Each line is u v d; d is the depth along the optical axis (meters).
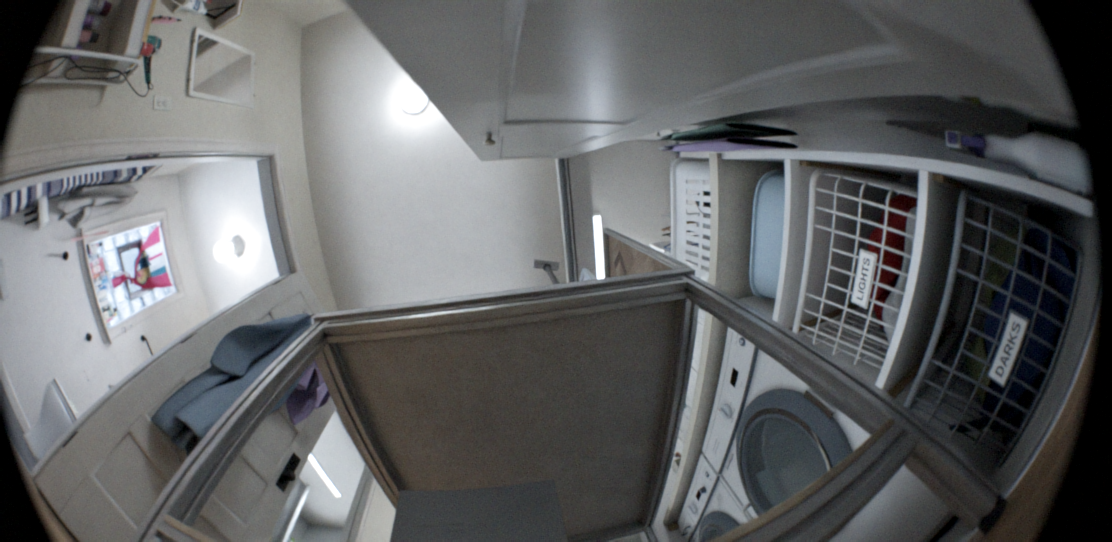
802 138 1.037
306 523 3.009
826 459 0.437
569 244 1.943
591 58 0.282
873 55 0.116
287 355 0.521
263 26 1.080
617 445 0.945
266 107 1.331
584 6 0.174
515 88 0.389
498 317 0.711
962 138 0.135
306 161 1.878
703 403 1.008
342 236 2.096
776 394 0.644
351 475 2.801
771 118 1.014
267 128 1.377
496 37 0.206
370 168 1.992
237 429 0.307
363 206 2.062
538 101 0.470
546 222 2.302
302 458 1.102
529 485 0.538
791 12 0.123
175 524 0.108
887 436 0.190
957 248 0.185
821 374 0.346
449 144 2.037
